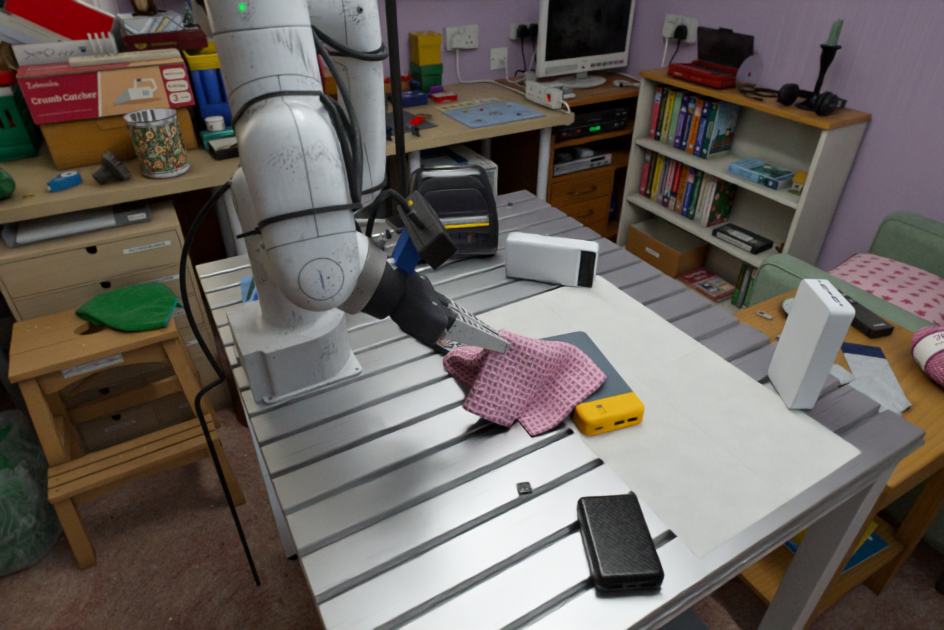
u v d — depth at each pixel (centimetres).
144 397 164.4
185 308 72.3
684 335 85.5
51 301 148.5
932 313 141.1
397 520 59.3
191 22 176.1
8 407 189.1
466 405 67.7
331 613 51.4
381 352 82.1
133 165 164.9
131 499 159.5
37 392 130.5
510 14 249.1
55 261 144.6
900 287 149.8
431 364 80.0
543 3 220.7
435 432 69.4
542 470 64.7
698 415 71.8
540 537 57.7
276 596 136.8
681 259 238.8
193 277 163.2
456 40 236.7
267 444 68.9
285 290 49.7
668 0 233.6
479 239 107.0
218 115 177.0
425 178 97.6
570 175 245.1
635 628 51.1
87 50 162.5
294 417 71.5
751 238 214.4
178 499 159.5
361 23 57.7
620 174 279.4
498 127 196.7
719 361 80.5
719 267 243.5
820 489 62.6
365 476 64.2
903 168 176.1
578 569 54.9
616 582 52.1
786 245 192.8
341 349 76.8
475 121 199.6
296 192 46.0
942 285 151.9
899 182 178.1
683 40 228.2
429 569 54.9
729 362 80.5
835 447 67.5
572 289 96.0
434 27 235.8
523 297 94.3
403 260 58.3
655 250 248.0
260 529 151.8
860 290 135.5
